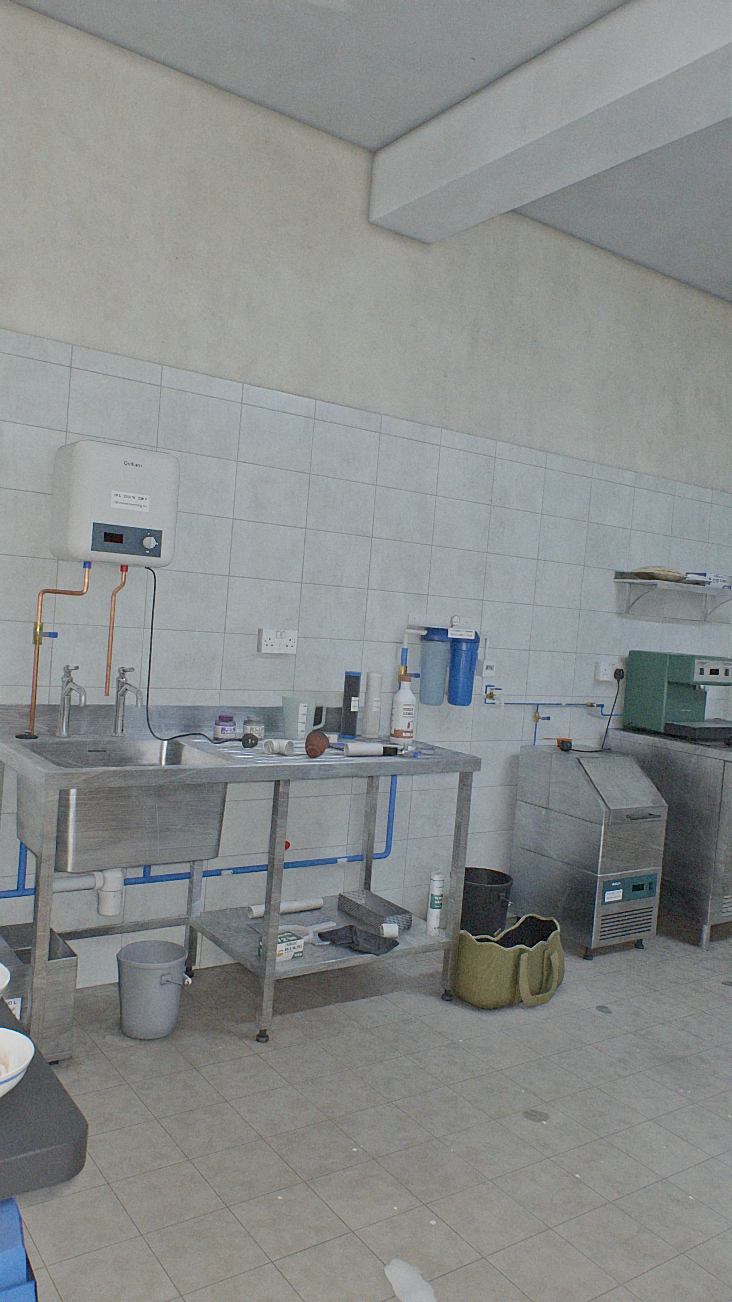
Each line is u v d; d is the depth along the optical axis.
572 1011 3.326
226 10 2.792
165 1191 2.144
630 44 2.592
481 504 4.026
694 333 4.745
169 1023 2.895
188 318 3.227
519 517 4.155
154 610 3.231
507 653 4.180
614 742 4.486
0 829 2.997
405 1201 2.178
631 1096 2.754
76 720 3.090
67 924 3.146
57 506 2.904
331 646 3.651
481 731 4.129
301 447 3.505
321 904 3.526
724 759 4.005
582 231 4.152
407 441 3.778
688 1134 2.570
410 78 3.070
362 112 3.305
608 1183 2.313
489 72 3.001
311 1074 2.732
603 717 4.573
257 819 3.526
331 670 3.660
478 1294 1.898
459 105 3.182
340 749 3.236
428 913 3.350
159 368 3.172
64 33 2.925
